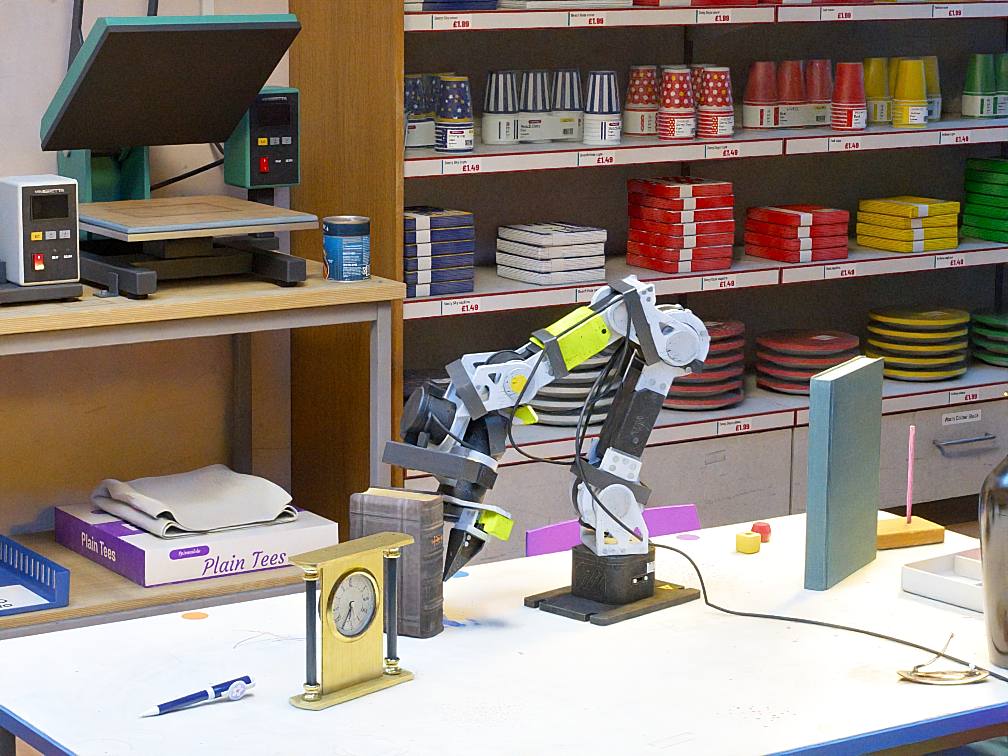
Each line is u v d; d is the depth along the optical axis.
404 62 5.404
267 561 4.817
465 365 3.025
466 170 5.120
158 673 2.788
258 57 4.725
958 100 6.284
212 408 5.307
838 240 5.729
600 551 3.030
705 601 3.036
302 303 4.667
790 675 2.803
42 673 2.784
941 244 5.897
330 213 5.188
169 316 4.523
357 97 5.057
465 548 2.936
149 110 4.763
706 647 2.904
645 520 3.580
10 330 4.362
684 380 5.557
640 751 2.549
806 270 5.649
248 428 5.302
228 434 5.338
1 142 4.962
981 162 6.074
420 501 2.898
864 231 5.942
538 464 5.258
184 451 5.287
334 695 2.697
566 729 2.614
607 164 5.308
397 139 4.952
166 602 4.650
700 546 3.355
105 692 2.720
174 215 4.670
